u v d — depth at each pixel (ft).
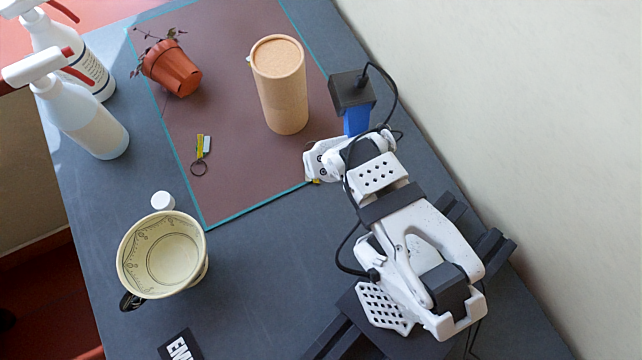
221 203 2.040
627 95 1.066
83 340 4.334
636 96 1.045
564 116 1.292
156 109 2.258
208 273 1.922
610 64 1.072
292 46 1.774
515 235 1.864
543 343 1.779
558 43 1.193
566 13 1.126
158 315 1.854
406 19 1.917
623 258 1.325
